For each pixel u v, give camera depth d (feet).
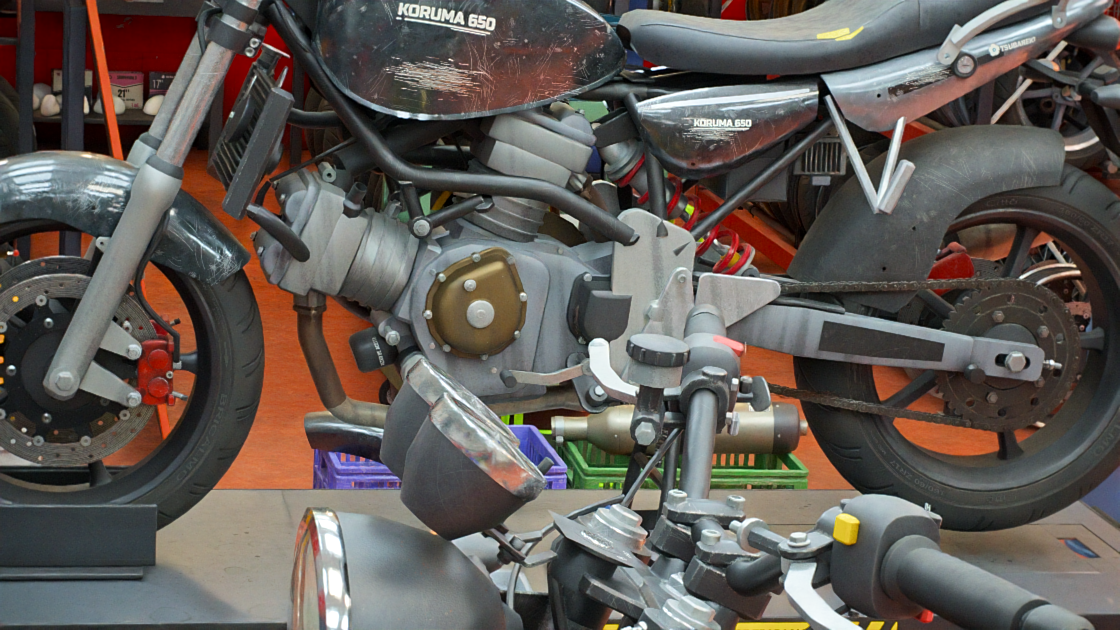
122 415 12.702
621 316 12.891
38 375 12.610
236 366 12.789
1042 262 24.571
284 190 12.744
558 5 12.496
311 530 5.577
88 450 12.712
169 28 36.751
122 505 12.669
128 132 36.959
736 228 31.591
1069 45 24.638
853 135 29.444
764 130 12.773
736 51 12.727
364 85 12.344
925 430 24.014
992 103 24.205
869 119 12.877
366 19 12.253
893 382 25.780
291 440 22.370
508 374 12.629
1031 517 13.790
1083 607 13.136
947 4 12.930
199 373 12.895
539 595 6.104
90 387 12.556
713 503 5.949
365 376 24.722
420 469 5.410
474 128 12.966
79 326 12.379
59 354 12.416
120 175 12.496
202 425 12.846
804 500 14.709
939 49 12.961
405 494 5.458
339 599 5.419
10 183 12.368
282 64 37.182
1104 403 13.786
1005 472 13.796
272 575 12.855
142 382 12.629
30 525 12.595
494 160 12.842
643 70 12.999
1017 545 14.117
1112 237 13.503
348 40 12.314
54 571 12.601
